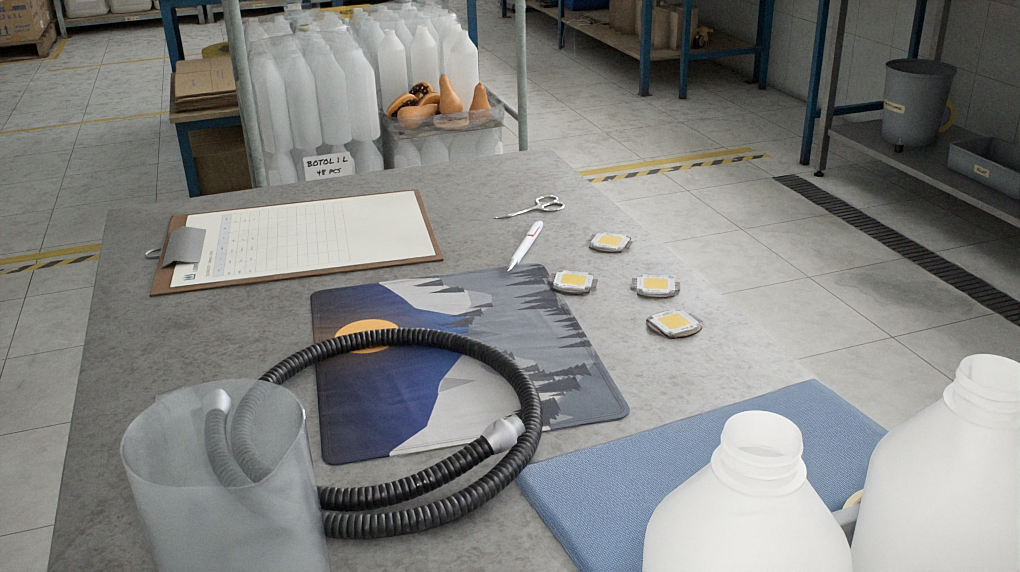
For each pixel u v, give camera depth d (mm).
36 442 2165
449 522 652
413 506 669
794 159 3788
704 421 749
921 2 3551
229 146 3421
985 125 3459
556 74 5130
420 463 713
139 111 4722
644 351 853
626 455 712
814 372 2350
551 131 4203
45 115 4723
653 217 3280
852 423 737
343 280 1002
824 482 673
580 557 613
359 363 845
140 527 654
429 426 754
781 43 4639
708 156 3840
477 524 650
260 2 6871
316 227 1124
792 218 3240
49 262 3081
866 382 2302
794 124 4212
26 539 1864
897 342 2470
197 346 883
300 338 891
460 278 995
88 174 3871
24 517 1925
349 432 750
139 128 4449
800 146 3933
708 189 3509
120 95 5027
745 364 828
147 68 5583
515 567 611
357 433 748
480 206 1181
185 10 6720
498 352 822
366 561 620
